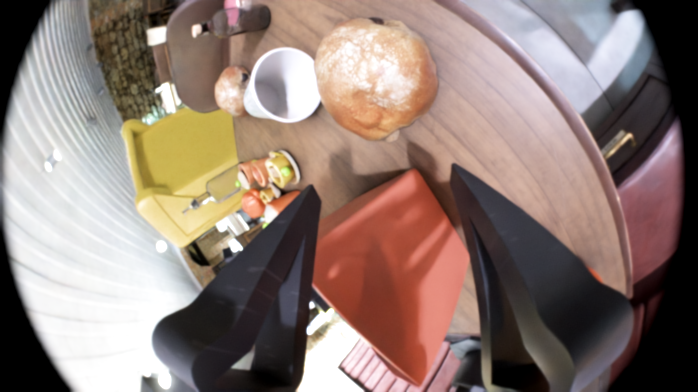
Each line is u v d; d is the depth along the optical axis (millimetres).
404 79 116
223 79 303
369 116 142
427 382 642
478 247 54
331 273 111
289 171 339
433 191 198
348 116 147
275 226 65
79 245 944
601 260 77
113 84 3407
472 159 153
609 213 68
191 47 435
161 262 3508
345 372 1214
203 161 1175
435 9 109
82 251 969
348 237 126
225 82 303
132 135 989
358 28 118
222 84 305
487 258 52
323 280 107
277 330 61
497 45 96
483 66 111
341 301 107
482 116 131
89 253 1095
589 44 244
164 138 1173
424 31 125
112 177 2752
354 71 119
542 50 416
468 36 106
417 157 192
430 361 118
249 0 215
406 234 155
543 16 336
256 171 445
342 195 316
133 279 1902
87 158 1769
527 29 415
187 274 4813
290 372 52
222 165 1181
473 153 150
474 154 150
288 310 63
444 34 117
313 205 80
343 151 263
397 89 119
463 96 134
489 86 116
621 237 57
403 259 143
